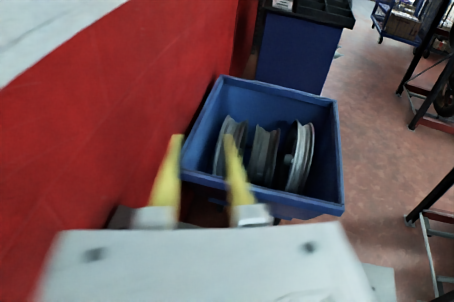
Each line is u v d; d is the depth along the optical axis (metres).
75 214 0.443
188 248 0.106
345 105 2.359
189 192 1.378
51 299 0.082
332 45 1.508
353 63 2.966
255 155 1.169
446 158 2.044
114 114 0.508
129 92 0.545
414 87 2.515
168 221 0.123
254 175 1.187
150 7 0.532
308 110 1.343
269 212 1.327
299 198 0.873
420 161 1.979
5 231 0.292
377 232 1.515
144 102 0.629
